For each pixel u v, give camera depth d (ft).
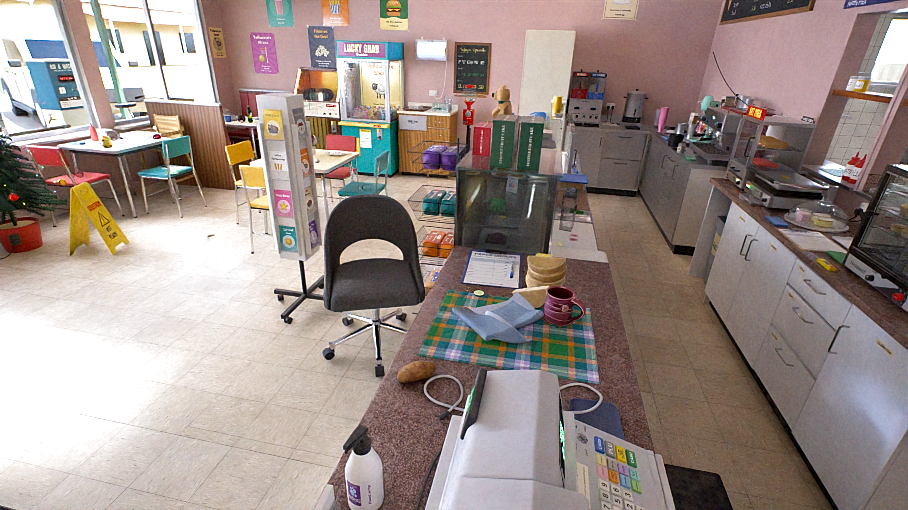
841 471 6.101
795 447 7.455
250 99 23.861
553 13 19.592
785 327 7.809
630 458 2.609
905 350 5.310
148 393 8.112
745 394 8.592
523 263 6.219
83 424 7.418
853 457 5.917
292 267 12.838
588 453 2.553
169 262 12.878
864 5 9.569
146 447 7.042
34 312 10.351
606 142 19.392
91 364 8.777
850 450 5.984
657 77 19.780
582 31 19.646
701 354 9.703
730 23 16.842
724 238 10.759
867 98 9.261
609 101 20.574
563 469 2.253
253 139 21.486
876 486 5.553
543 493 1.918
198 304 10.887
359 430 2.639
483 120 22.091
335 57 22.302
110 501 6.205
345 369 8.883
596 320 4.952
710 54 18.898
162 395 8.077
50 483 6.425
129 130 18.375
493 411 2.409
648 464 2.641
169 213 16.479
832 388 6.465
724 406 8.279
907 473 5.383
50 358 8.901
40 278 11.798
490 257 6.324
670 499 2.579
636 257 14.234
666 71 19.614
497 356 4.310
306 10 21.676
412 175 22.432
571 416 2.722
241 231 15.142
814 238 8.045
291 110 8.823
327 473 6.720
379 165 14.128
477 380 2.589
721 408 8.229
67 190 16.244
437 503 2.496
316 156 14.988
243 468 6.752
